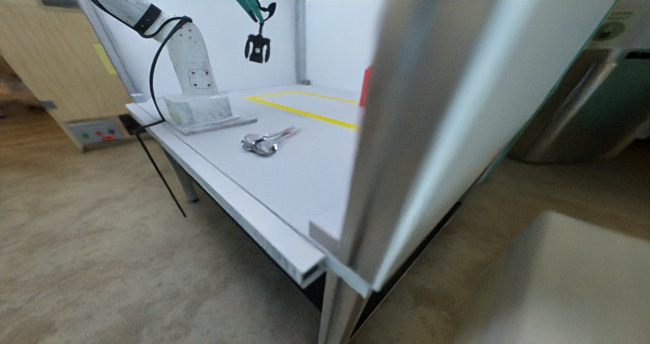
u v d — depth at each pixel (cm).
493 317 12.1
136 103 79.9
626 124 148.9
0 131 219.1
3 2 120.2
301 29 112.7
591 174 153.5
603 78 123.4
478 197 127.3
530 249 13.6
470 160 15.0
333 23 101.7
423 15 7.9
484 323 12.6
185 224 104.8
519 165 164.7
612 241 13.2
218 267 84.2
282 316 68.9
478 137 11.9
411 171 10.3
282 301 73.0
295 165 37.7
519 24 6.0
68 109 156.9
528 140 160.8
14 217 107.8
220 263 85.8
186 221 106.7
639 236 101.2
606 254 12.3
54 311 69.4
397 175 11.0
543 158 160.2
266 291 76.0
